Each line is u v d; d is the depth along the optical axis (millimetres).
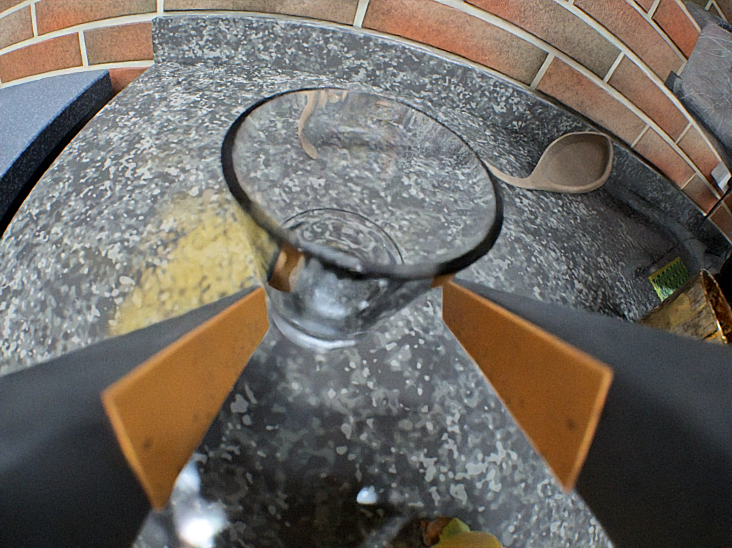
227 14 275
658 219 417
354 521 108
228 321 73
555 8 246
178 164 195
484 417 149
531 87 350
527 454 141
